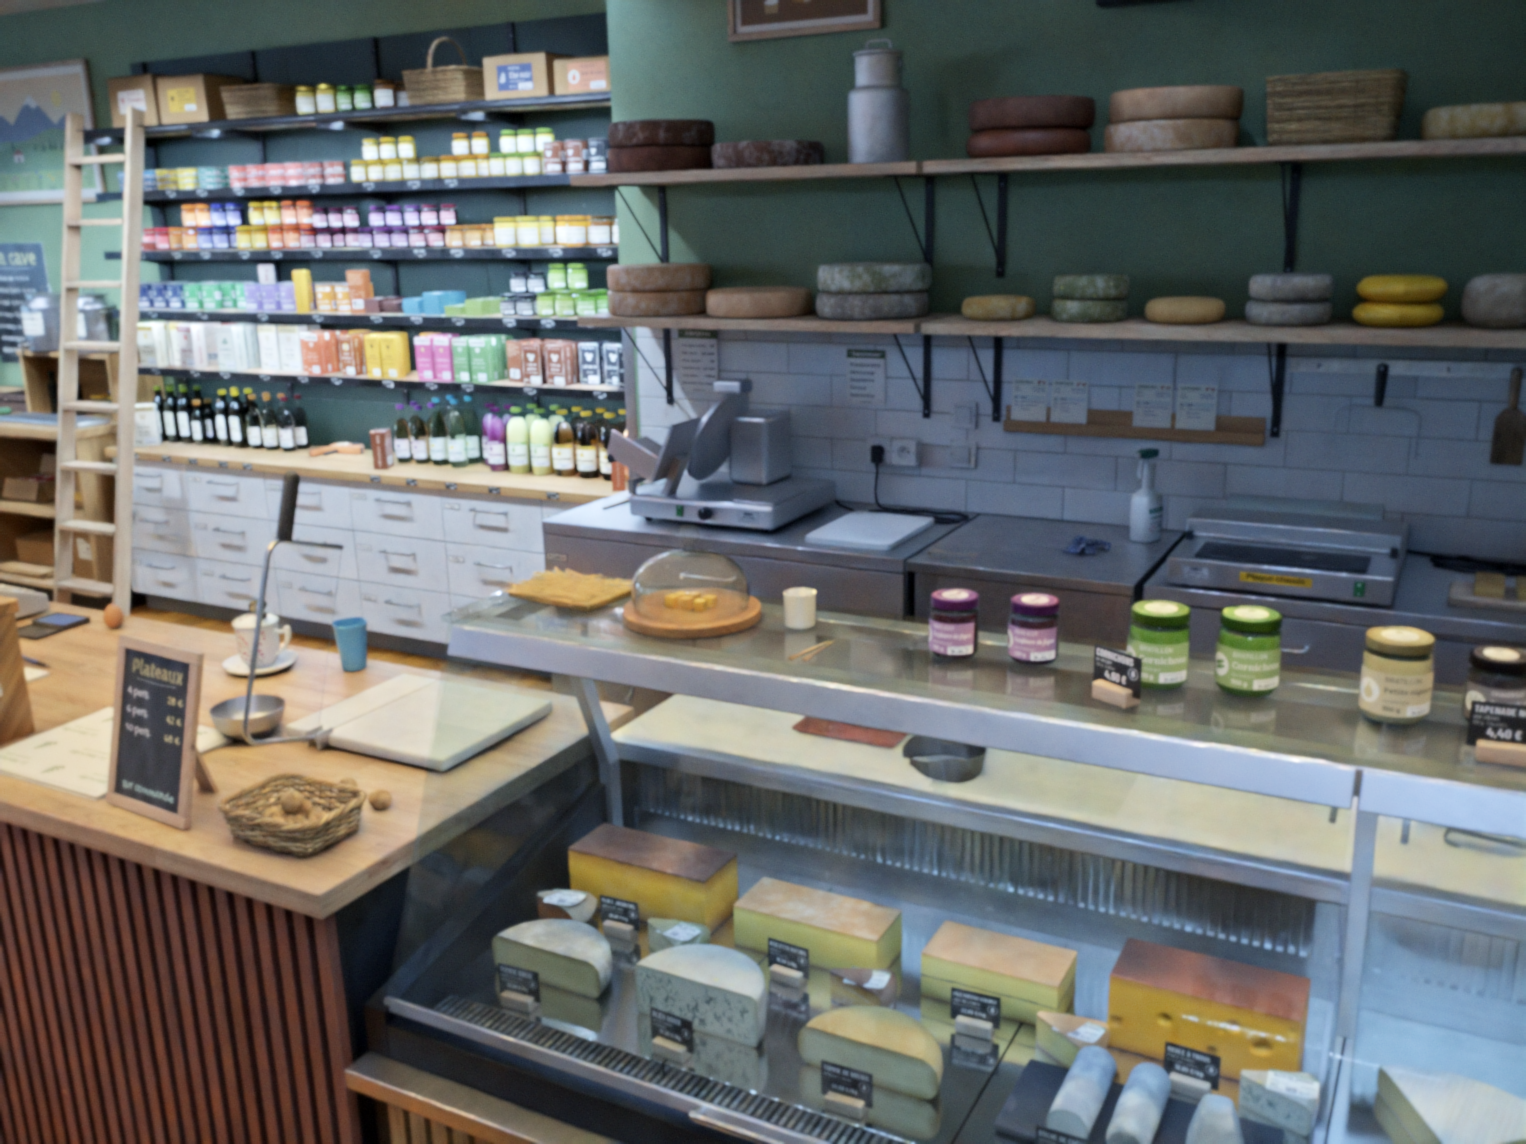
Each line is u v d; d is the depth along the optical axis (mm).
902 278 3694
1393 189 3330
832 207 4046
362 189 5302
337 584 5754
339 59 5549
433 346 5380
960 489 4066
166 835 2008
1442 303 3340
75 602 6521
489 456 5410
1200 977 1773
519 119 5191
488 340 5243
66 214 5824
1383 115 3034
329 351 5716
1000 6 3671
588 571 4067
